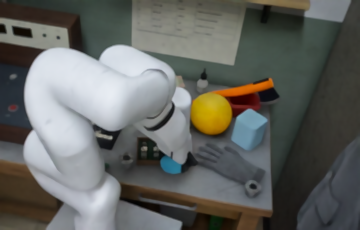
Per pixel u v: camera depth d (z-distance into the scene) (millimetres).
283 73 1536
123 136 1334
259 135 1322
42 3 1512
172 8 1432
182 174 1230
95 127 1297
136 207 1102
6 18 1320
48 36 1337
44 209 1735
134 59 649
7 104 1280
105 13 1494
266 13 1329
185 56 1556
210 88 1586
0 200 1750
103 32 1551
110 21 1513
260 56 1504
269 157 1319
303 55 1470
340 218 920
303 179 1496
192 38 1499
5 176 1633
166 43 1532
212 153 1286
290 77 1542
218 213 1270
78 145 613
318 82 1523
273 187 1978
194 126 1404
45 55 582
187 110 944
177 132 831
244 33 1452
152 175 1216
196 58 1554
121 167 1230
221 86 1603
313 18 1371
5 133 1241
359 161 834
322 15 1358
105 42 1580
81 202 762
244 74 1569
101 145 1273
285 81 1558
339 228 926
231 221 1794
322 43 1426
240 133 1320
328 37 1407
